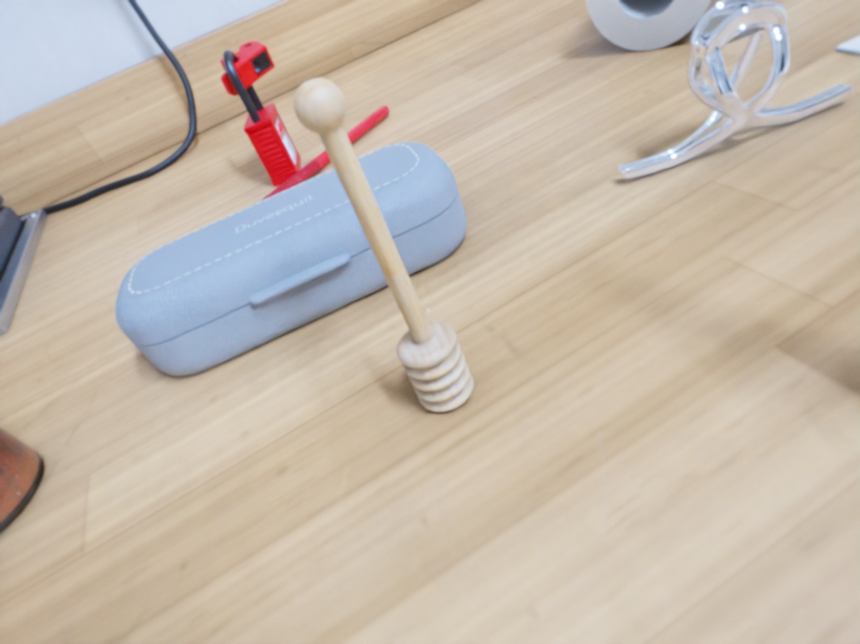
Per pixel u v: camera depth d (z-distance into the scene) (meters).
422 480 0.169
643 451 0.154
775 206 0.214
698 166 0.250
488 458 0.168
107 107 0.534
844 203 0.203
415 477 0.171
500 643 0.128
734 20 0.213
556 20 0.490
